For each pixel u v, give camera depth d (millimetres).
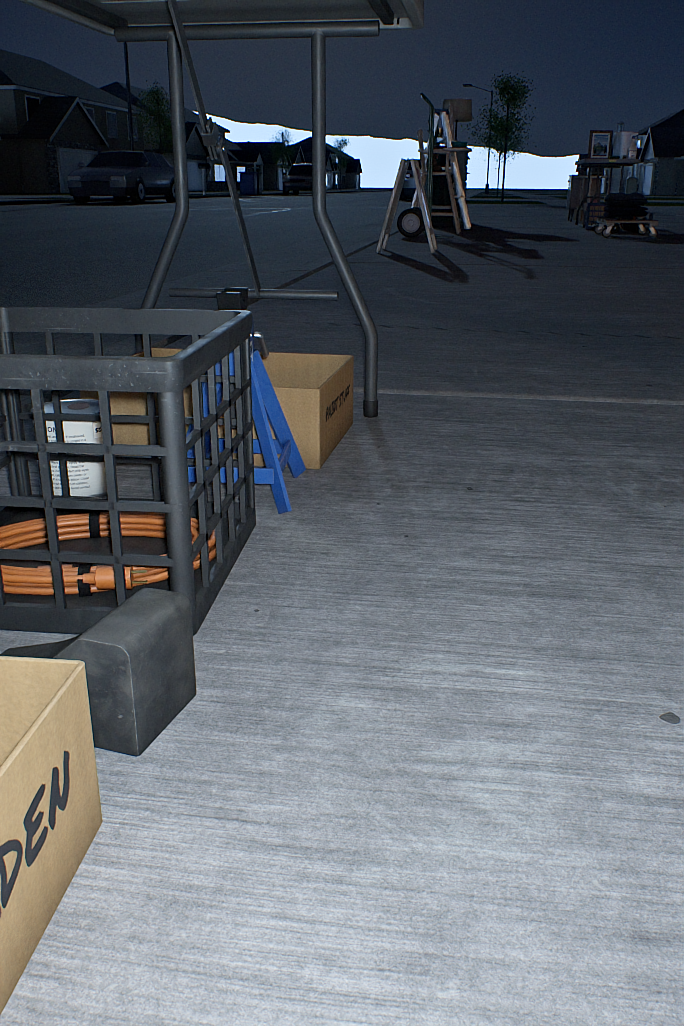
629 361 2309
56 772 539
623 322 2982
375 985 499
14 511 1179
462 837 615
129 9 1521
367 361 1696
